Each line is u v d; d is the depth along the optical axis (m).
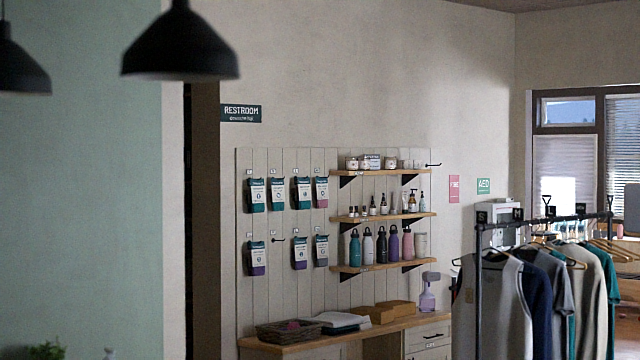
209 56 1.919
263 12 5.273
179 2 1.995
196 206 5.229
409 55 6.211
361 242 5.882
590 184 13.487
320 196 5.538
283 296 5.408
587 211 13.530
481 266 3.876
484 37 6.825
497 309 3.905
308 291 5.555
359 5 5.847
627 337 9.185
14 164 3.091
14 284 3.101
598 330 4.180
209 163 5.139
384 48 6.028
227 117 5.096
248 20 5.194
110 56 3.345
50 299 3.197
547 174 13.980
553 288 4.021
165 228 3.535
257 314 5.267
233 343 5.170
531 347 3.813
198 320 5.243
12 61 2.499
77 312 3.273
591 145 13.467
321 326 5.174
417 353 5.765
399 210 6.143
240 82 5.163
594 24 6.647
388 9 6.047
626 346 8.764
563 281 3.991
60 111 3.208
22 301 3.123
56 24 3.190
